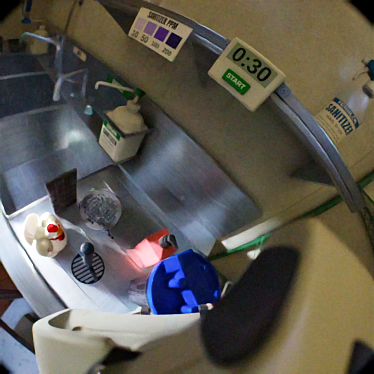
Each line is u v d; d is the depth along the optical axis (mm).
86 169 800
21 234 292
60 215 394
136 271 443
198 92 459
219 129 488
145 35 212
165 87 503
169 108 539
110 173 586
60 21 534
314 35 208
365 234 341
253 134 440
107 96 626
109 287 371
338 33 168
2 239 241
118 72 560
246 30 289
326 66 236
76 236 394
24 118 442
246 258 693
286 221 507
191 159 569
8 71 568
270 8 220
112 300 354
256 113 405
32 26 698
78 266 353
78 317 83
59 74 663
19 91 559
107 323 84
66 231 383
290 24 223
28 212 332
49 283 281
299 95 317
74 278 329
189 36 188
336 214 390
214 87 426
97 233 438
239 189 529
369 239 335
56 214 387
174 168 629
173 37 196
